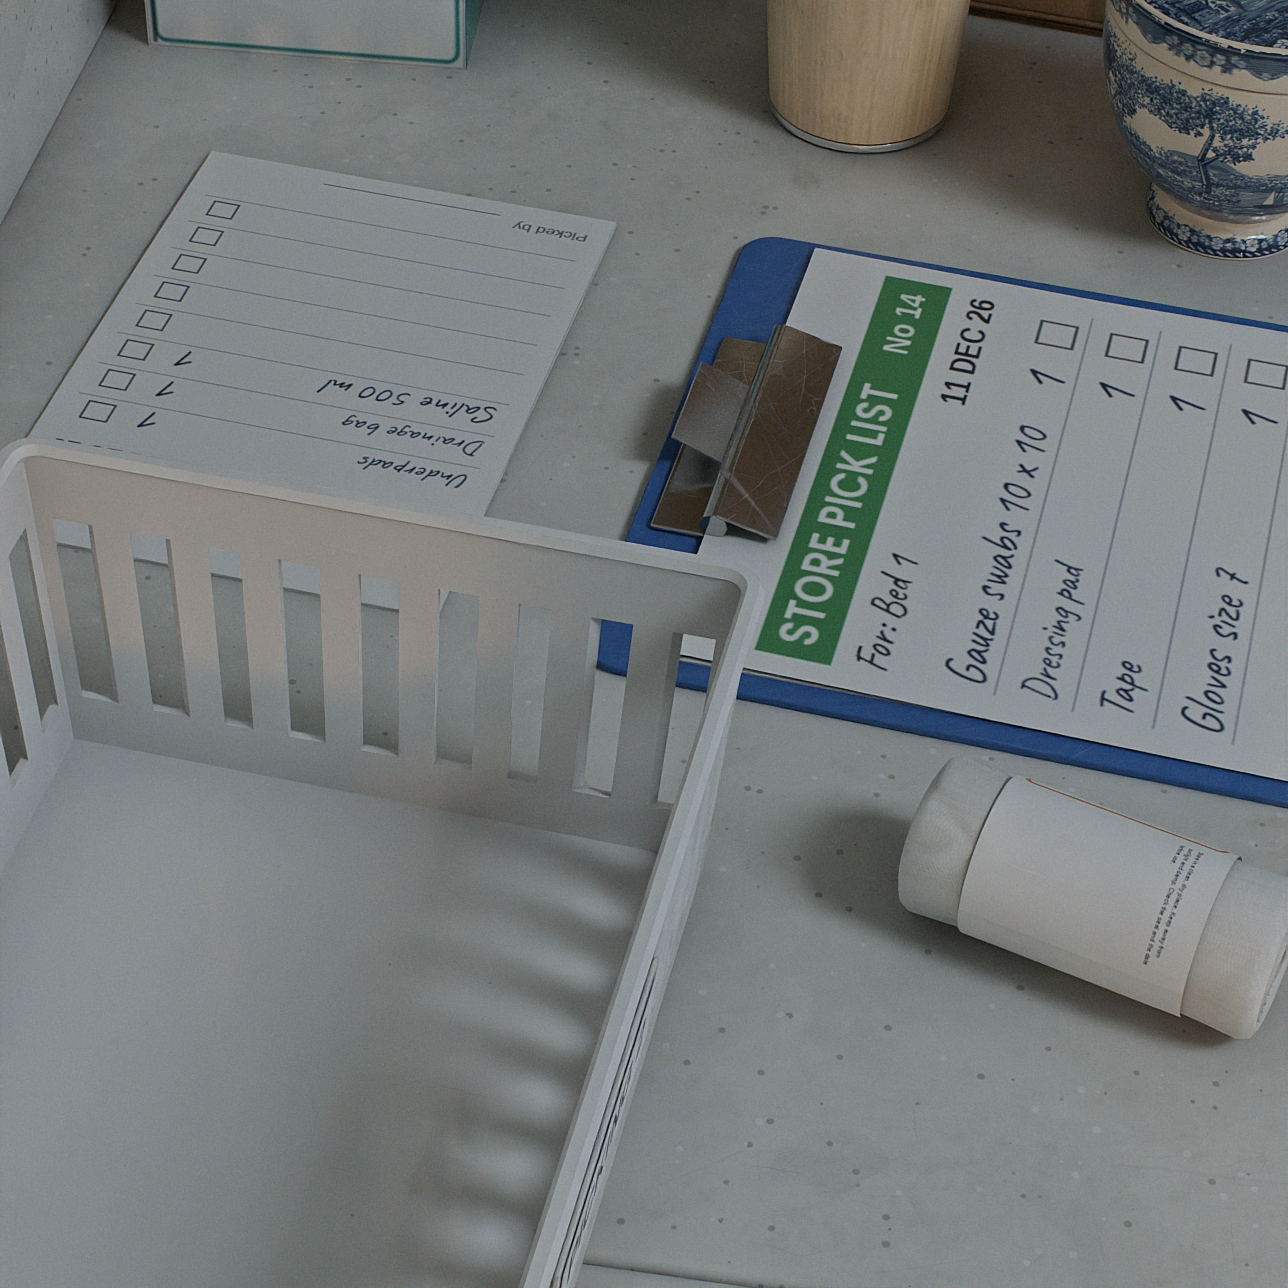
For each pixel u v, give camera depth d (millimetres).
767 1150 768
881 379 993
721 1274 741
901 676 891
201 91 1113
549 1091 774
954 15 1070
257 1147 758
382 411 977
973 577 924
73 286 1024
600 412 984
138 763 855
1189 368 1005
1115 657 901
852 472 958
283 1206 746
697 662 894
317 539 798
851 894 833
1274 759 872
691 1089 782
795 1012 802
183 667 837
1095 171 1095
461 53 1124
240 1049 781
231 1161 755
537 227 1054
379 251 1040
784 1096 781
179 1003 792
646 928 684
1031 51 1153
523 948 809
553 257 1041
